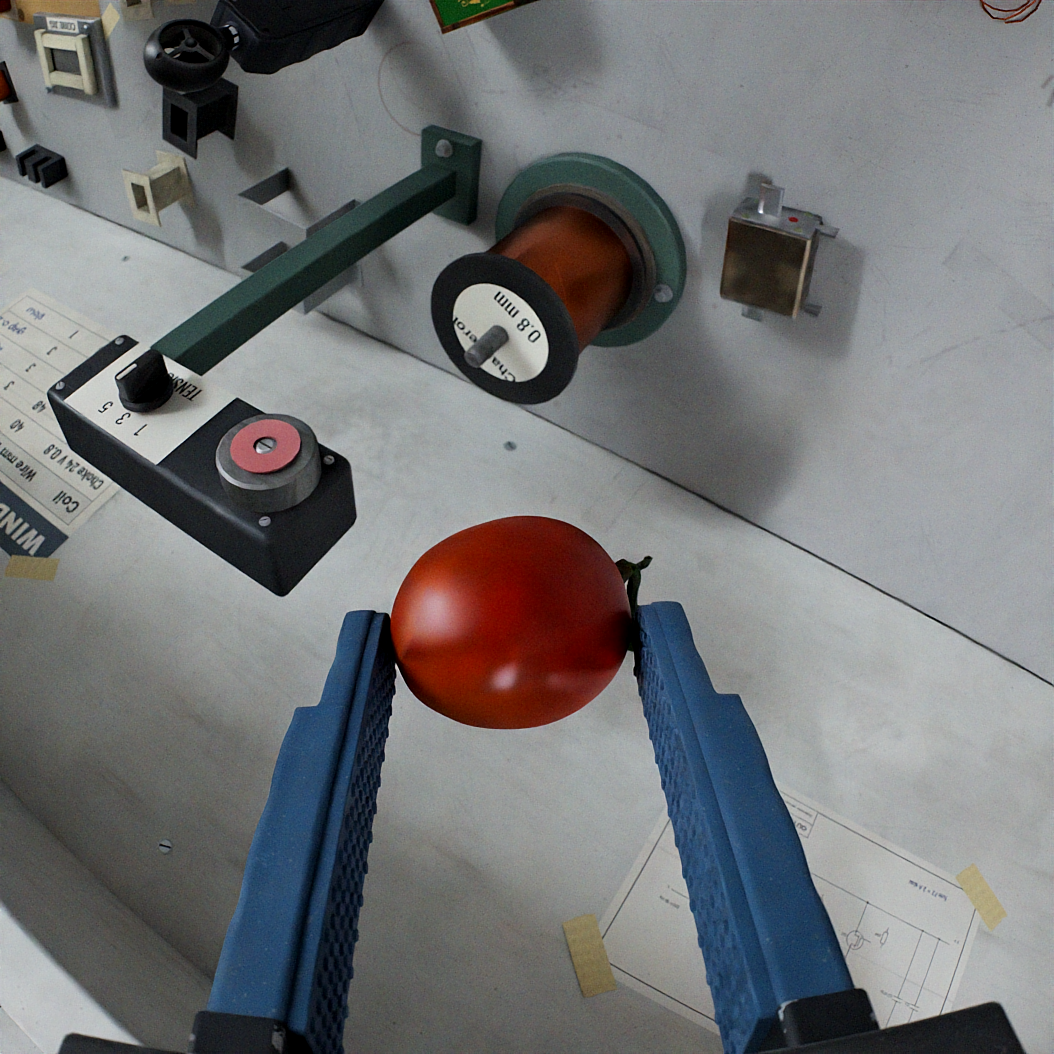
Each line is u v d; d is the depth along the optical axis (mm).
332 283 586
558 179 430
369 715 165
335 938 118
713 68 348
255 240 633
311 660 451
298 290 387
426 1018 333
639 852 396
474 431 580
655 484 563
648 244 425
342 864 126
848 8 290
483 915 369
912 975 353
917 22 277
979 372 376
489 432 580
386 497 533
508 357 414
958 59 278
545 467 563
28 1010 135
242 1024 92
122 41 542
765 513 534
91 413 292
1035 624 457
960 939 365
